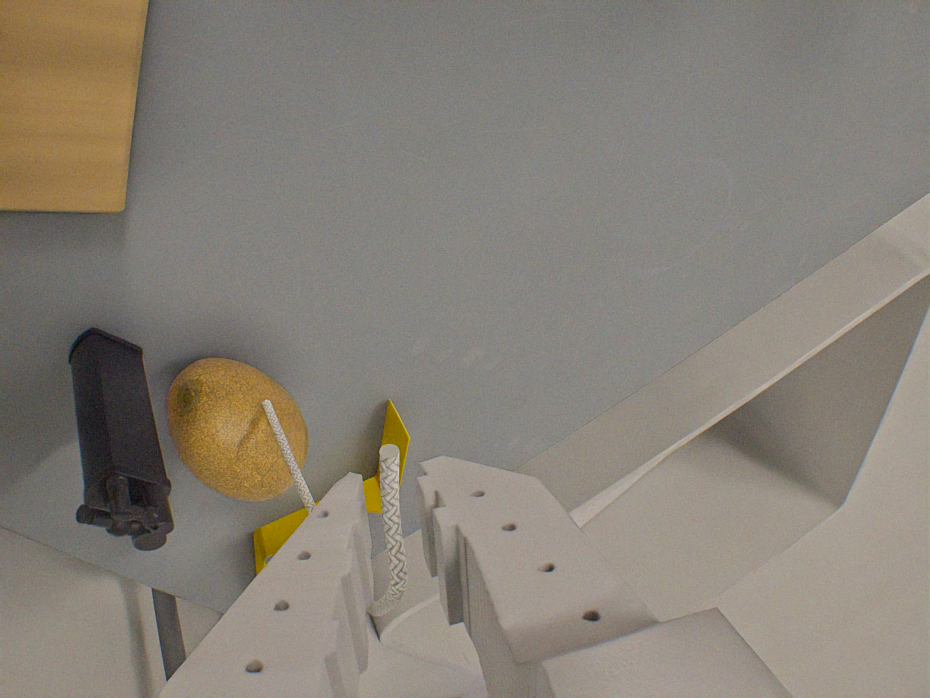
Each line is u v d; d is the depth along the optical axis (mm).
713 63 230
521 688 64
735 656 53
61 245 179
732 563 885
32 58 132
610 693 51
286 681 67
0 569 334
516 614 73
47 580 363
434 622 591
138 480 174
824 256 365
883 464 920
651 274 306
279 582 83
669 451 436
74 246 181
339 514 97
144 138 169
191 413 205
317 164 197
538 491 97
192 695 65
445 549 93
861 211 348
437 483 102
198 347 227
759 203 302
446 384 300
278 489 222
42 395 211
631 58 215
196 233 196
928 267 423
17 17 125
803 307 445
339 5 165
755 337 449
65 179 154
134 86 147
